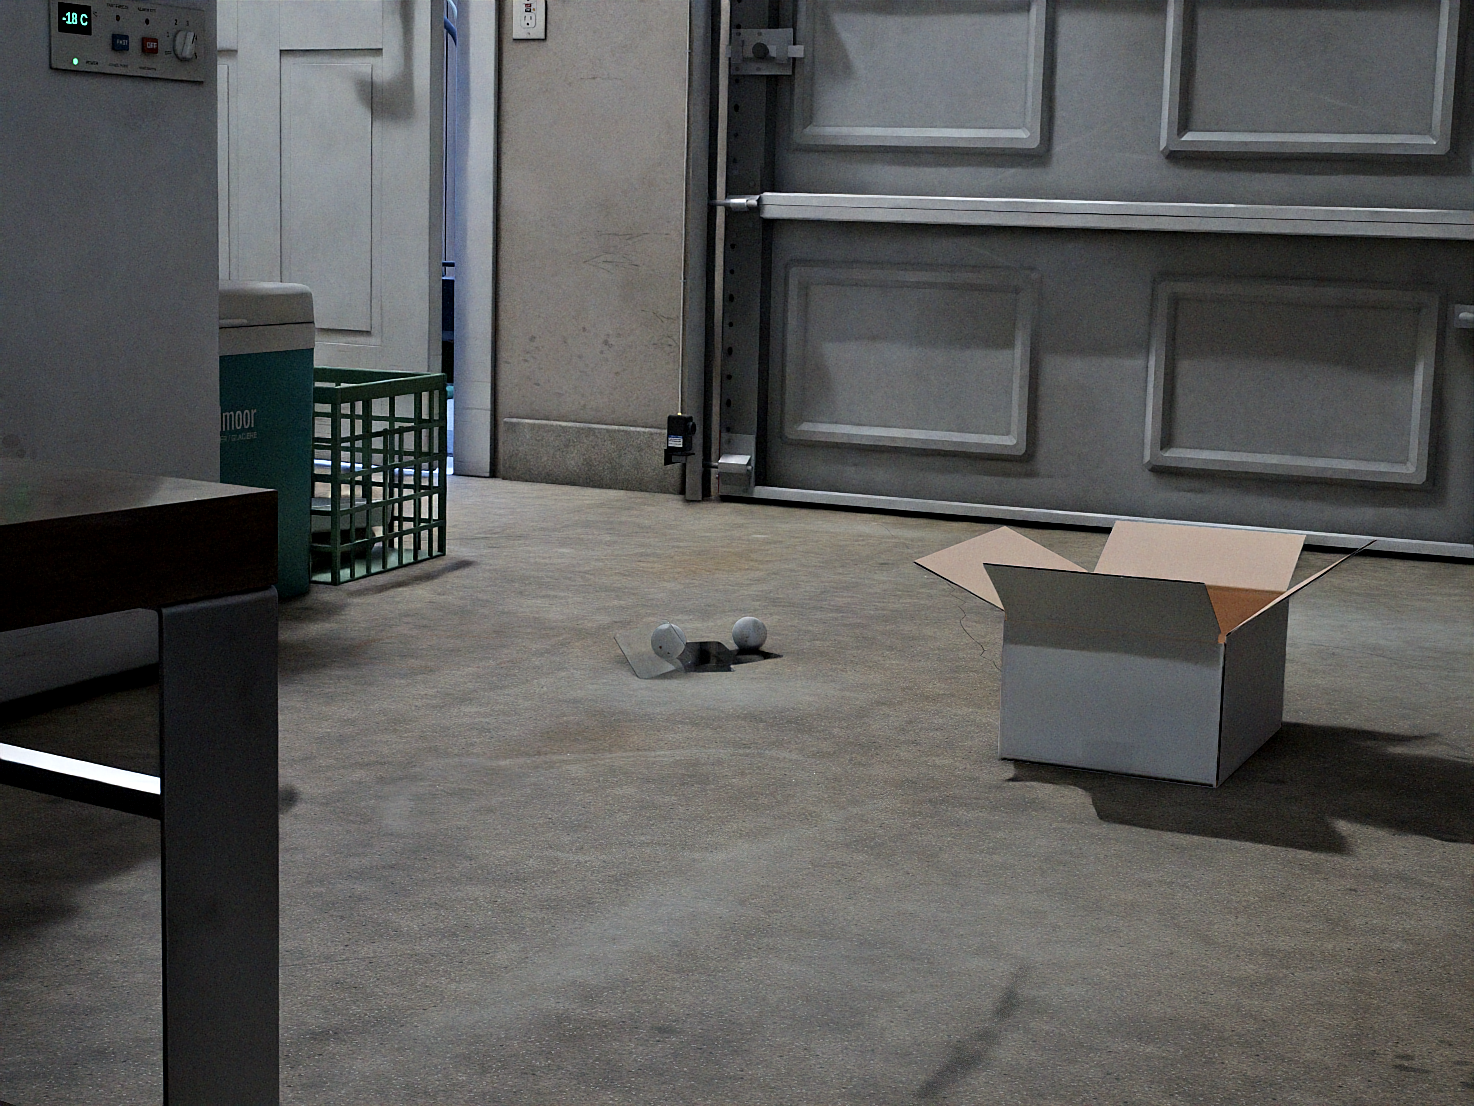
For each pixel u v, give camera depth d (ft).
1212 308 12.950
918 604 10.740
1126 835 6.886
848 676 9.075
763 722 8.240
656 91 14.231
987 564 7.400
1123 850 6.724
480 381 14.939
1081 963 5.711
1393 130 12.429
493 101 14.650
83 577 2.642
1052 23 13.122
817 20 13.706
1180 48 12.818
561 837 6.703
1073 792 7.374
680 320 14.356
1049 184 13.249
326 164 15.047
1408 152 12.385
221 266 15.604
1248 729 7.833
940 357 13.650
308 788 7.172
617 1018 5.244
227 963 2.903
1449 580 11.867
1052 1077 4.959
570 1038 5.112
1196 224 12.770
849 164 13.737
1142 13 12.909
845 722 8.275
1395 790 7.510
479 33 14.627
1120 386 13.224
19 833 6.595
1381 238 12.526
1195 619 7.347
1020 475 13.537
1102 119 13.076
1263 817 7.132
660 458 14.459
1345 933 6.005
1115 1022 5.304
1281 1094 4.898
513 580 11.103
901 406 13.789
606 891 6.196
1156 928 6.004
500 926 5.877
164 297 8.444
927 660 9.434
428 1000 5.327
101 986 5.362
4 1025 5.099
